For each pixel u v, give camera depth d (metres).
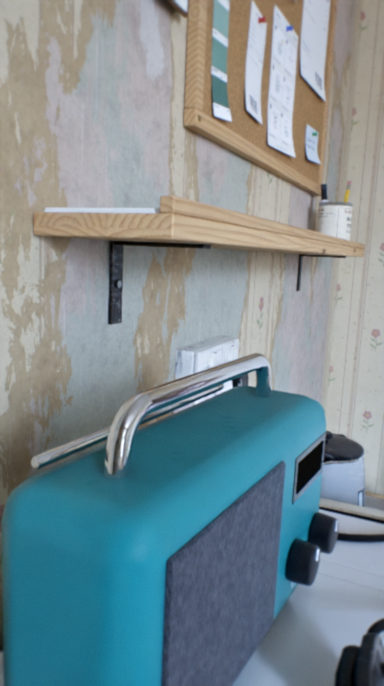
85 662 0.223
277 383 1.186
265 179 0.958
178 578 0.225
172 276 0.671
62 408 0.499
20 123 0.412
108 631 0.216
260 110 0.850
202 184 0.721
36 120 0.428
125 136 0.543
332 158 1.447
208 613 0.256
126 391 0.600
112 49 0.508
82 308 0.510
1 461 0.434
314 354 1.516
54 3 0.431
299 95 1.054
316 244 0.804
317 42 1.130
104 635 0.217
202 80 0.648
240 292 0.904
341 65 1.422
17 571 0.238
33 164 0.430
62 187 0.465
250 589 0.303
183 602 0.232
